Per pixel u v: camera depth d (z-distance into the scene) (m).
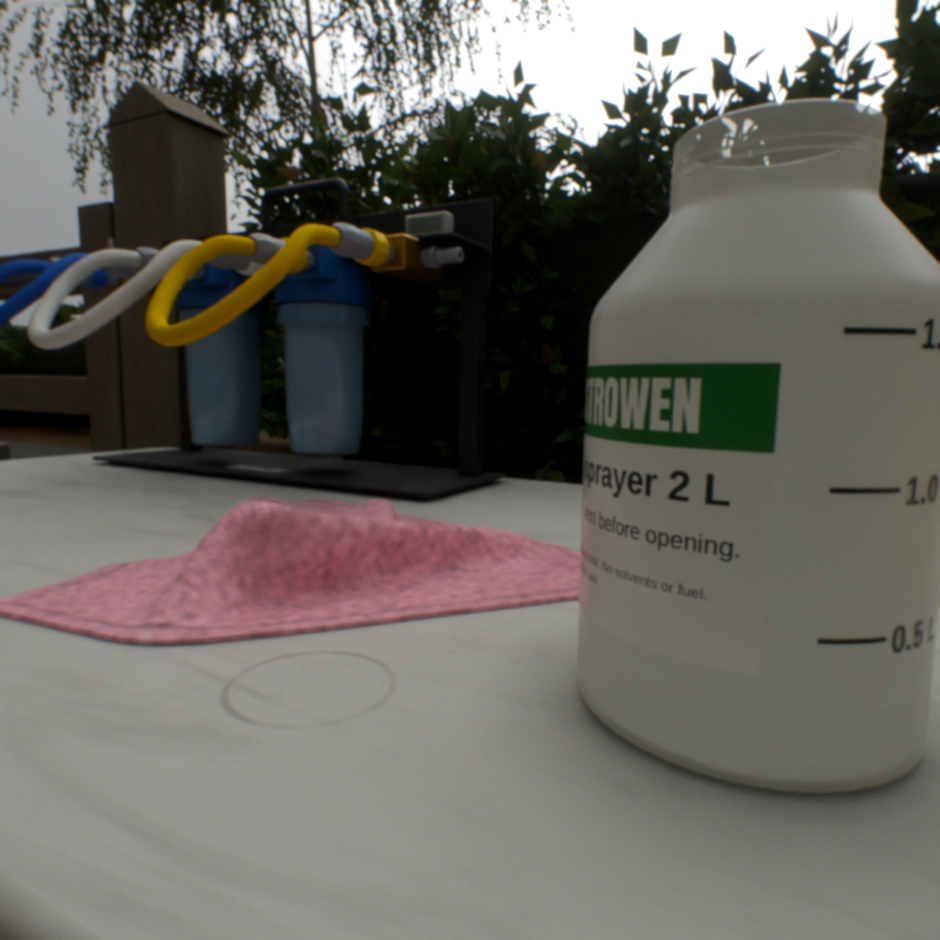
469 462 0.829
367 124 1.236
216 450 1.089
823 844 0.190
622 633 0.232
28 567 0.448
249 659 0.305
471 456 0.827
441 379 1.235
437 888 0.170
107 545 0.509
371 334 1.187
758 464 0.199
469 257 0.796
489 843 0.187
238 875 0.174
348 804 0.203
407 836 0.189
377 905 0.164
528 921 0.160
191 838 0.187
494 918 0.161
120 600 0.375
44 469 0.916
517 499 0.736
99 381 1.434
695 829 0.194
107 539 0.528
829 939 0.158
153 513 0.631
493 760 0.227
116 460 0.954
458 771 0.220
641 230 1.041
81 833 0.189
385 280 0.858
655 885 0.172
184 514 0.628
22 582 0.416
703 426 0.205
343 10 9.917
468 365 0.816
